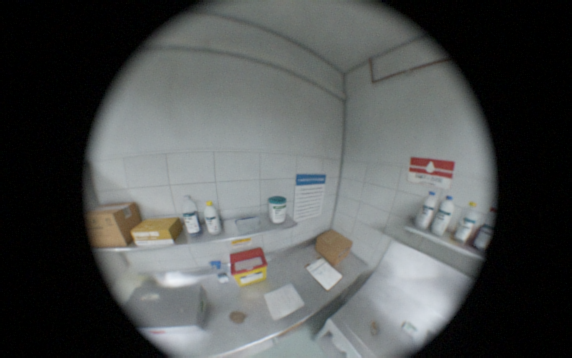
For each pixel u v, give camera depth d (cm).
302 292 65.5
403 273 54.2
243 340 31.4
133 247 26.1
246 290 63.3
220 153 58.6
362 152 89.7
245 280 64.1
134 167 33.5
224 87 48.3
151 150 37.5
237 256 70.2
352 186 103.2
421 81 34.7
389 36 31.0
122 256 30.5
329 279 75.4
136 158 33.3
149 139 35.4
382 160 74.3
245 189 71.6
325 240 101.5
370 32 33.9
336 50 58.3
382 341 25.1
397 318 34.1
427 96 35.4
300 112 76.6
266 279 75.1
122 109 21.6
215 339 28.0
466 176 25.6
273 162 76.8
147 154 36.6
